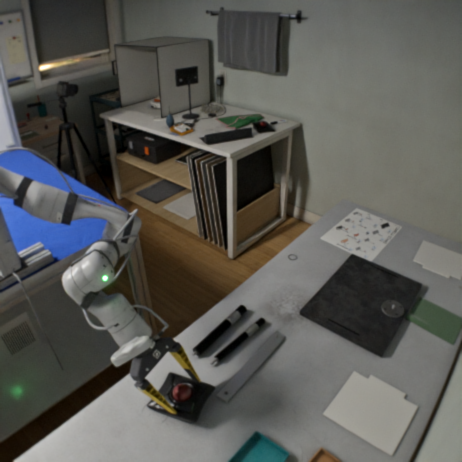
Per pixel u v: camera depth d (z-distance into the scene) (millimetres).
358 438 740
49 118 2741
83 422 767
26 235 1186
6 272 956
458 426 487
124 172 3023
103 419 778
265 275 1202
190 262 2449
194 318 2045
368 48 1968
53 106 2998
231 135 2183
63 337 1612
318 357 933
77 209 929
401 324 1016
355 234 1390
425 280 1169
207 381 876
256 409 812
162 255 2508
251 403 825
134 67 2753
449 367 880
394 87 1978
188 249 2565
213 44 2661
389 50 1896
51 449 704
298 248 1320
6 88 1673
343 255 1286
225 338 989
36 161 1707
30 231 1206
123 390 846
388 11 1792
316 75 2262
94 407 802
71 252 1112
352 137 2300
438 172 2025
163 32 2922
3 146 1815
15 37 2471
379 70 1988
